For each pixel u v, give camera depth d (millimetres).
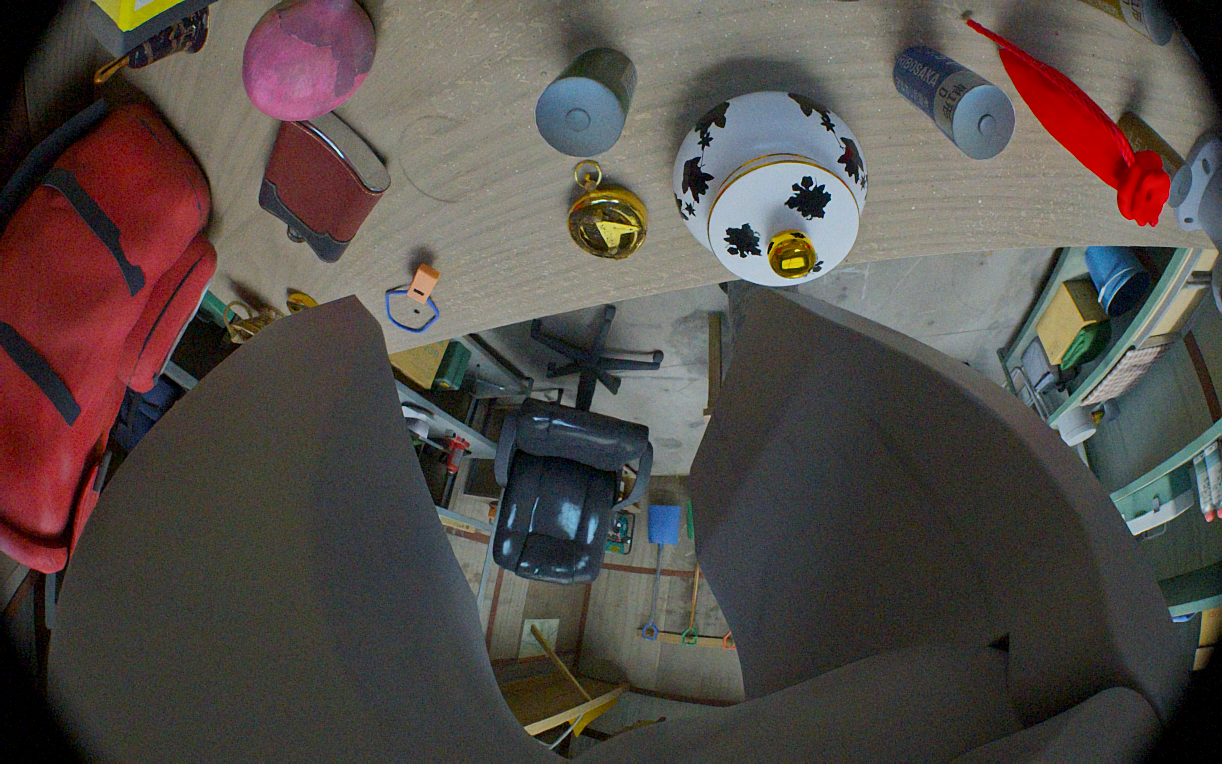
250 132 159
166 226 146
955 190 149
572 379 2115
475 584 2068
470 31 128
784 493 60
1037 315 891
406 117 170
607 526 1626
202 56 89
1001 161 118
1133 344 363
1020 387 1444
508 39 133
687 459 3039
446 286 306
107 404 119
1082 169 85
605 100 111
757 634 66
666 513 3181
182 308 187
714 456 88
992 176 129
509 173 205
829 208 129
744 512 71
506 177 208
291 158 163
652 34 127
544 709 1799
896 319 1283
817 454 53
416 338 390
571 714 1746
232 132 154
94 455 110
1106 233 101
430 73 147
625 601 3004
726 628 2535
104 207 78
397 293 312
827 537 51
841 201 126
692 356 1753
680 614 2754
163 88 90
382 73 143
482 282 296
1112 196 78
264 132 162
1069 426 705
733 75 138
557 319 1655
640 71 144
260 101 89
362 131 176
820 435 52
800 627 53
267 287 334
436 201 226
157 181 122
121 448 502
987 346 1258
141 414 508
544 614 2617
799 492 57
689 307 1464
